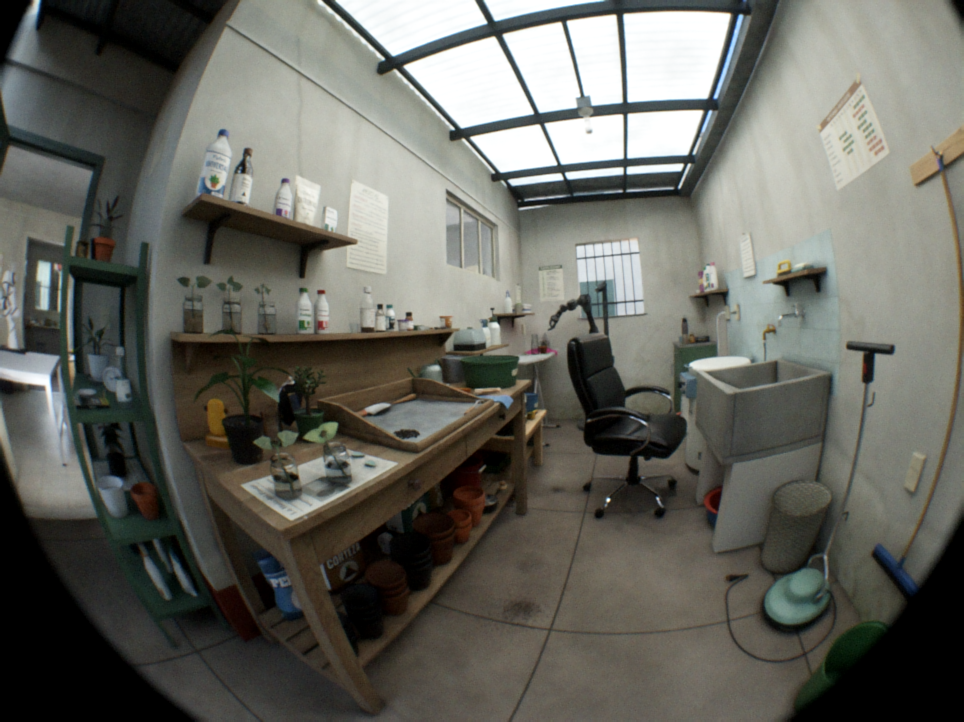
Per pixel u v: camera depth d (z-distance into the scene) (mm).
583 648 636
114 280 795
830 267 962
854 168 690
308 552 436
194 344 637
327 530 506
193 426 631
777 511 768
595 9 1232
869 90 467
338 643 376
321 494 534
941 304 253
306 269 1211
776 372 1450
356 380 1367
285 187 989
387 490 714
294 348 1076
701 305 3380
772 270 1614
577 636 708
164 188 669
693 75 1699
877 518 297
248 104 921
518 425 1839
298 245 1179
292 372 1049
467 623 831
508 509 1825
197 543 494
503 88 2093
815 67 754
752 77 1385
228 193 874
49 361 782
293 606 571
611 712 290
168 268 655
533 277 4176
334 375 1248
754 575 691
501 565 1245
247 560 636
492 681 512
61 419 723
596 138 2729
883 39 280
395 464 739
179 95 882
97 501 243
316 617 373
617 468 2252
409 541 1008
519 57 1758
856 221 735
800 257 1248
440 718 322
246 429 599
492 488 1796
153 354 579
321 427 644
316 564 441
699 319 3370
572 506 1787
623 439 1665
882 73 361
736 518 977
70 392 291
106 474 475
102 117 805
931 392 243
